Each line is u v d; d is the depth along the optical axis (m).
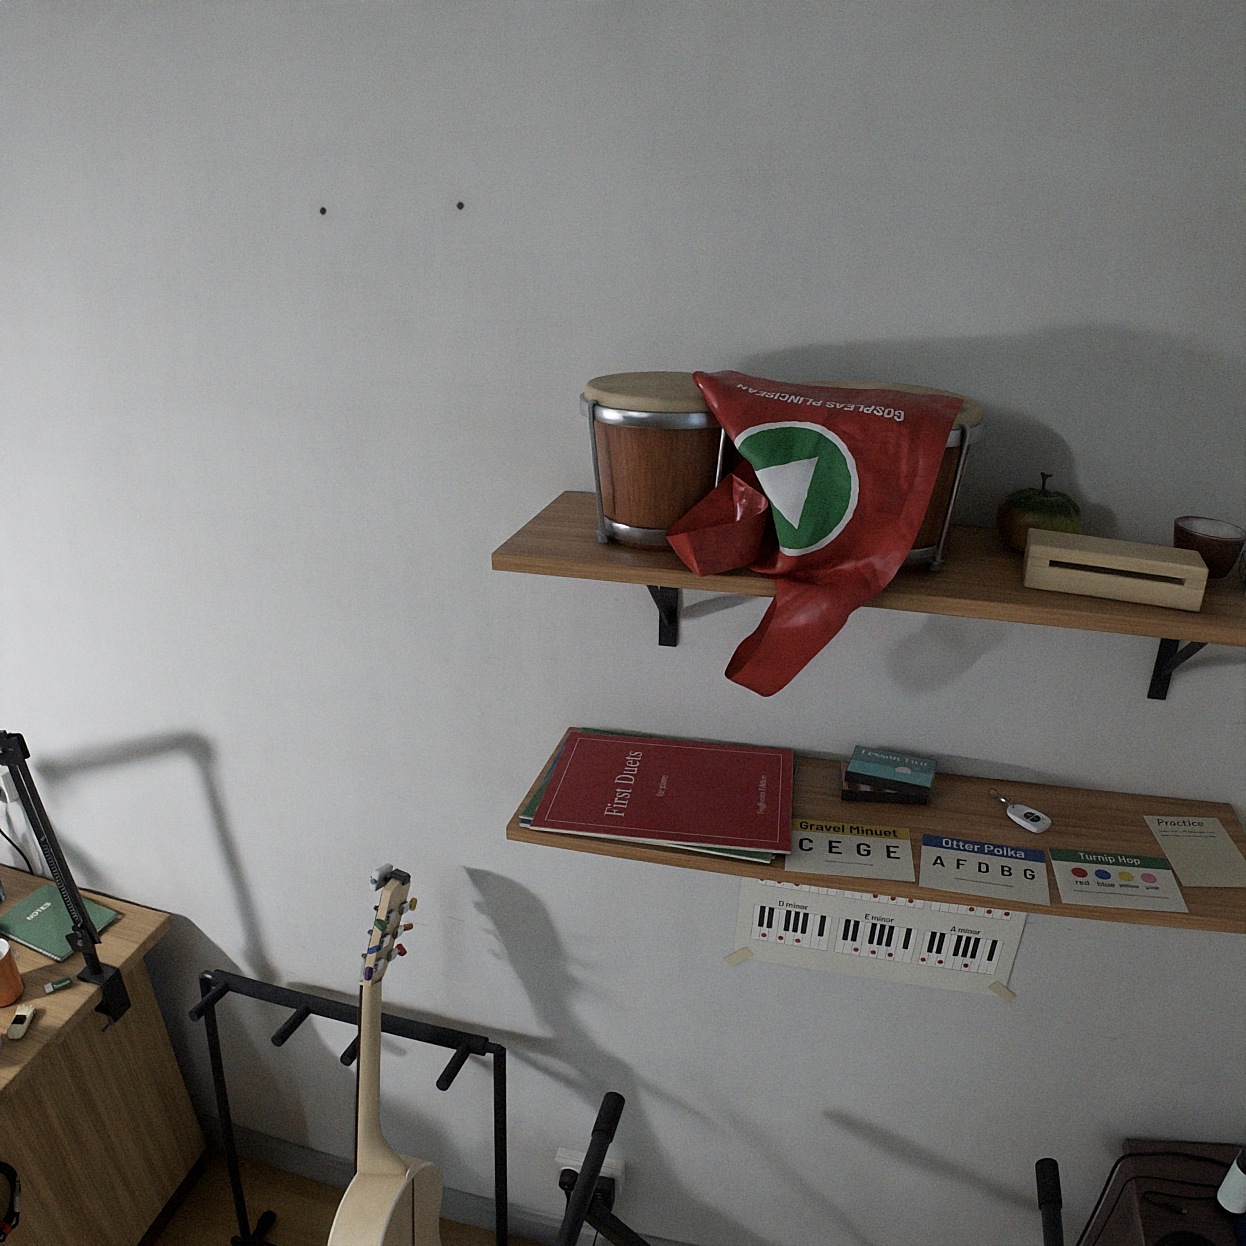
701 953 1.501
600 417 0.985
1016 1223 1.595
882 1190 1.629
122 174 1.227
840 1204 1.667
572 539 1.072
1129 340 1.030
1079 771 1.241
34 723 1.678
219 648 1.495
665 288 1.132
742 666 1.011
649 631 1.309
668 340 1.156
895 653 1.240
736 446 0.937
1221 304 0.989
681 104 1.046
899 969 1.426
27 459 1.451
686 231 1.101
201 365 1.312
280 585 1.421
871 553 0.936
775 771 1.259
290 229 1.207
